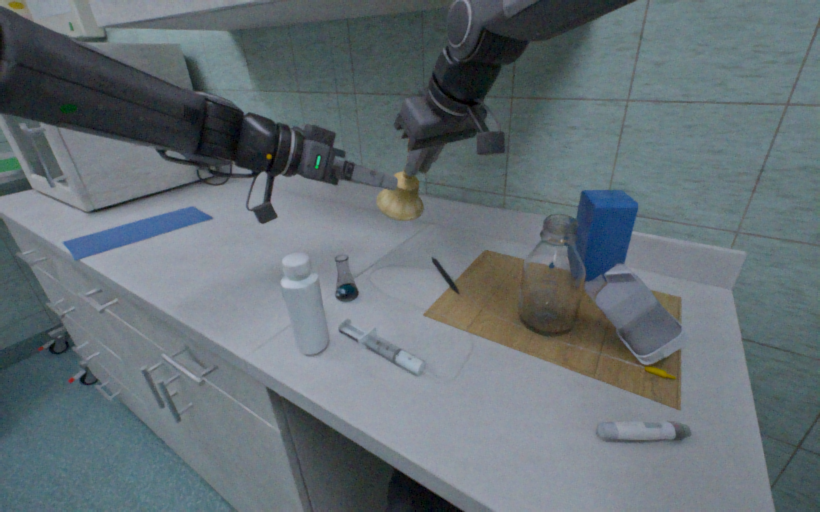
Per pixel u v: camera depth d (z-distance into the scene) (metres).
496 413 0.441
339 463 0.815
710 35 0.540
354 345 0.553
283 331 0.587
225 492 1.081
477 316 0.599
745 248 0.618
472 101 0.431
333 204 1.080
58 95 0.267
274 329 0.592
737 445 0.396
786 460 0.717
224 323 0.610
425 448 0.405
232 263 0.789
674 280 0.673
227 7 0.605
